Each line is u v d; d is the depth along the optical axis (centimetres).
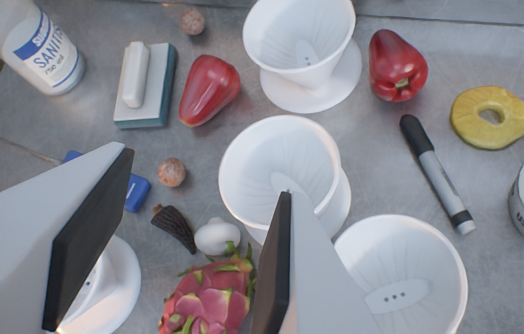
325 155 52.3
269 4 59.8
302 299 6.7
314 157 54.0
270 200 56.3
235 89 61.9
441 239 45.0
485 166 54.5
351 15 55.4
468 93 56.5
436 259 47.9
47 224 6.7
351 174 57.9
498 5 57.2
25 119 72.5
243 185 54.7
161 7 73.6
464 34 60.5
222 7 70.8
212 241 54.6
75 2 78.2
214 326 48.0
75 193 7.6
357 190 57.0
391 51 55.3
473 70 58.6
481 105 55.7
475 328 49.4
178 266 59.1
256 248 57.6
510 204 51.4
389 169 57.0
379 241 48.8
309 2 60.4
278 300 7.0
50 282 7.2
